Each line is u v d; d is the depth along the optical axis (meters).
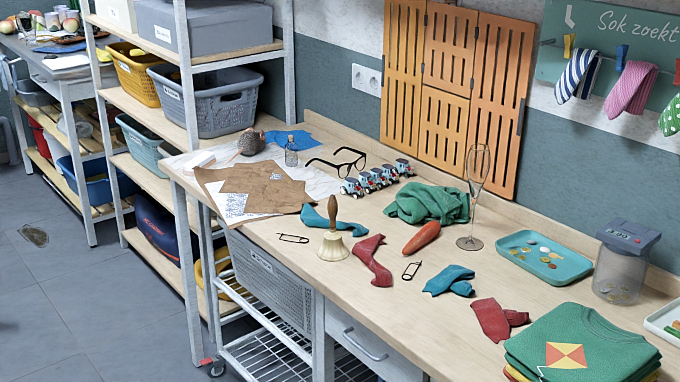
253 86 2.412
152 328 2.727
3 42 3.423
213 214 2.538
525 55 1.597
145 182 2.817
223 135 2.442
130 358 2.562
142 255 3.066
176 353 2.589
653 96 1.380
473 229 1.745
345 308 1.468
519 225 1.766
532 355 1.179
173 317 2.794
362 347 1.458
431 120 1.916
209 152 2.116
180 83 2.632
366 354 1.443
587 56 1.399
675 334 1.335
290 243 1.676
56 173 3.672
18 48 3.241
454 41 1.793
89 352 2.591
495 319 1.372
